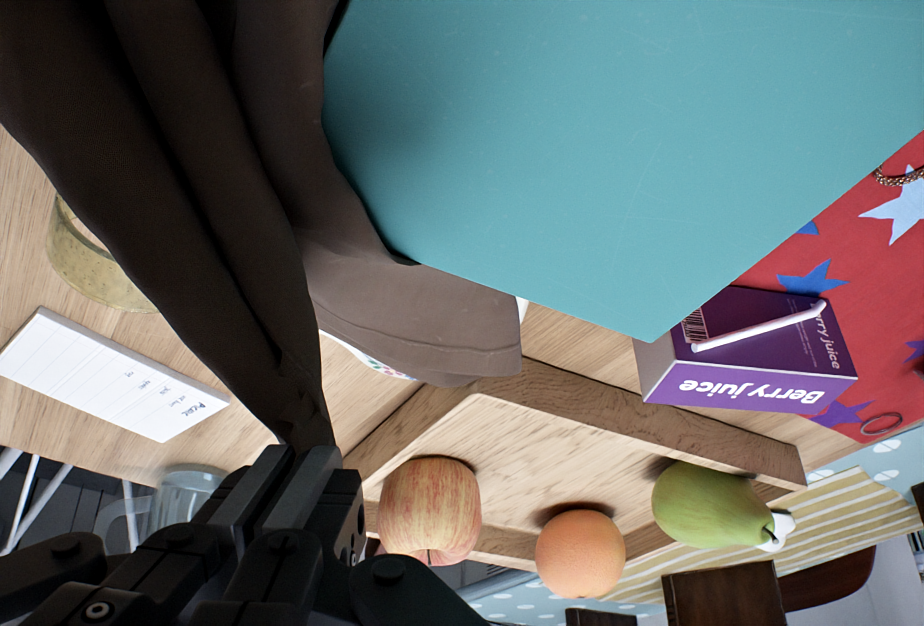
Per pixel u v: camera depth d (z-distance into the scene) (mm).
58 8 167
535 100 151
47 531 2300
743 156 163
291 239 157
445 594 95
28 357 388
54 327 363
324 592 103
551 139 160
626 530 626
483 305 275
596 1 131
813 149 160
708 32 136
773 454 478
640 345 346
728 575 858
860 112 151
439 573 3095
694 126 156
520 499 558
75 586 87
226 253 157
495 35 138
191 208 163
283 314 153
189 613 105
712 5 131
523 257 193
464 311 275
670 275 200
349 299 259
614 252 192
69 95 152
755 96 149
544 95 150
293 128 146
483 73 145
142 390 417
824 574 1494
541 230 185
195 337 151
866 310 362
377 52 141
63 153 150
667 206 177
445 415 381
